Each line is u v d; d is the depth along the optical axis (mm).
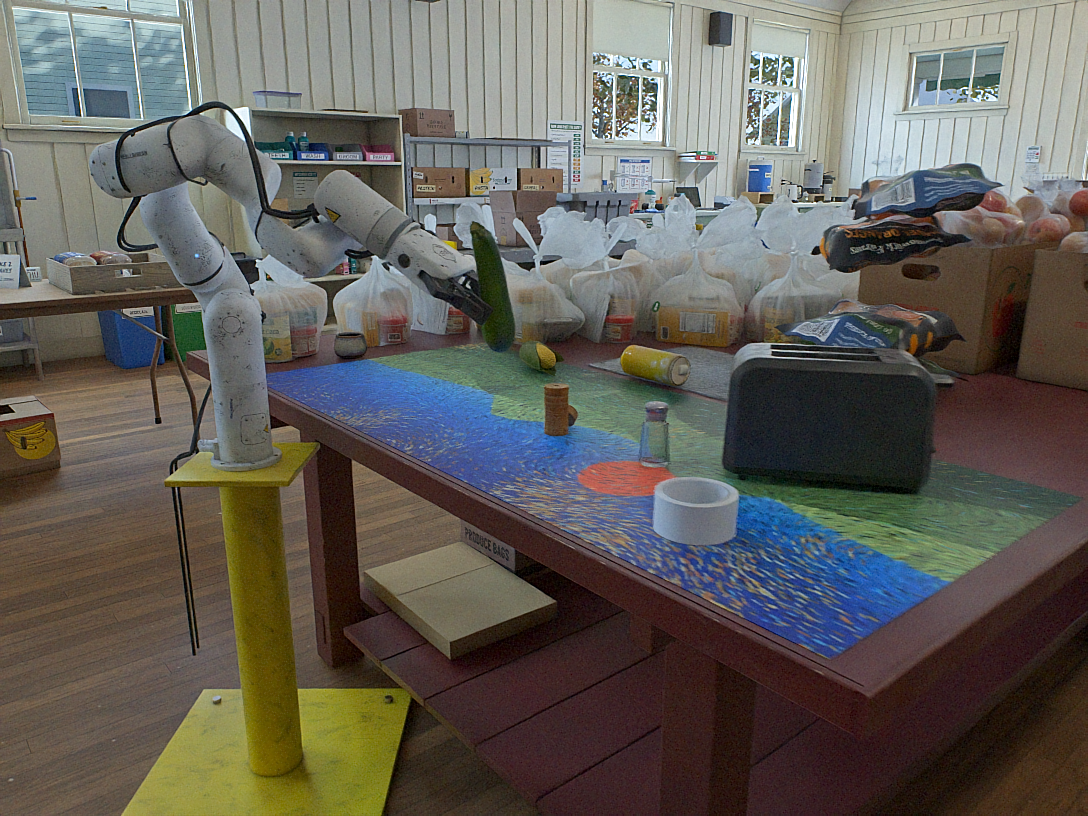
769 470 1162
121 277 3341
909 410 1103
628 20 8138
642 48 8328
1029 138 8870
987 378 1800
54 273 3472
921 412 1100
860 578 897
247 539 1547
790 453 1150
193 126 1252
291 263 1236
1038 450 1324
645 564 929
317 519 1984
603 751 1541
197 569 2603
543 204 4903
